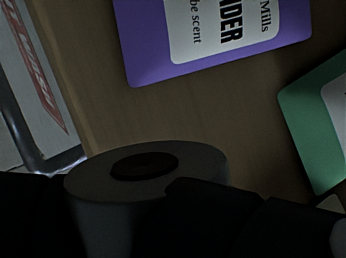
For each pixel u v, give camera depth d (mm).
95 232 83
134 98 329
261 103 359
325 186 385
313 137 368
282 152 374
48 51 317
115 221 81
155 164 89
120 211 81
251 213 73
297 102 358
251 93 355
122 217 81
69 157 429
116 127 330
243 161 365
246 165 367
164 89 334
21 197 90
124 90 326
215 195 77
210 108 348
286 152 375
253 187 373
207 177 84
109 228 82
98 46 314
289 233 68
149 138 339
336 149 371
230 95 350
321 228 66
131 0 306
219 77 345
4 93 400
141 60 317
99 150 330
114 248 82
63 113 483
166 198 80
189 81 338
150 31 311
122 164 90
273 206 72
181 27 311
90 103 321
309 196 391
